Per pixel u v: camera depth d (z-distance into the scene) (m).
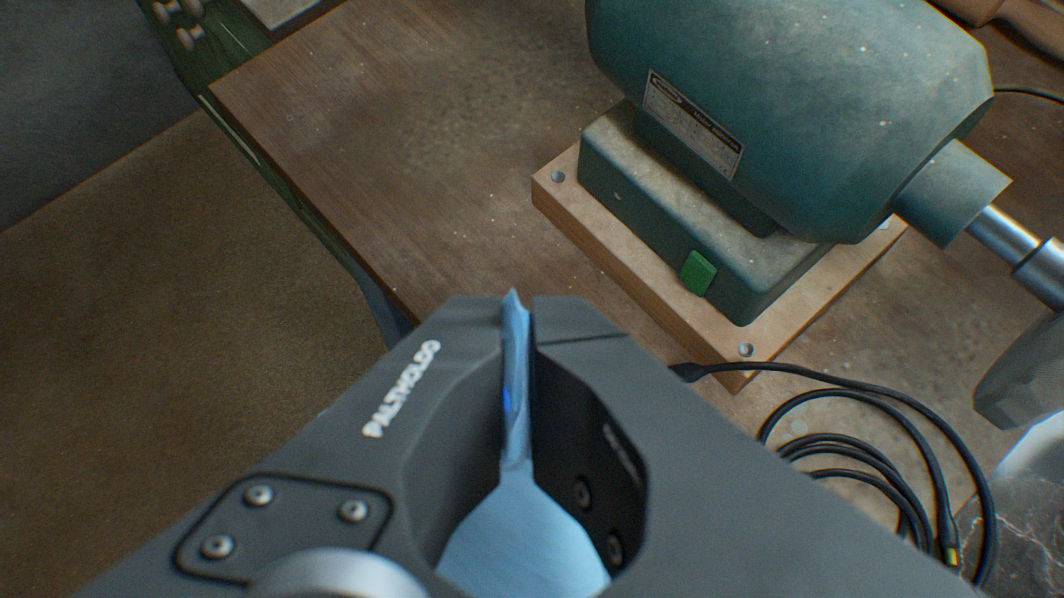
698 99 0.425
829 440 0.550
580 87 0.692
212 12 0.991
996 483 0.540
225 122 1.614
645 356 0.119
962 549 0.522
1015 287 0.605
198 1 0.899
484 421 0.121
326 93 0.691
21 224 1.682
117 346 1.559
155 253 1.649
